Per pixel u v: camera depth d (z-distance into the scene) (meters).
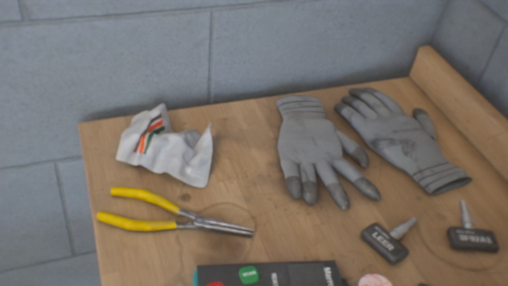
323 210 0.732
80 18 0.753
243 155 0.798
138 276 0.637
